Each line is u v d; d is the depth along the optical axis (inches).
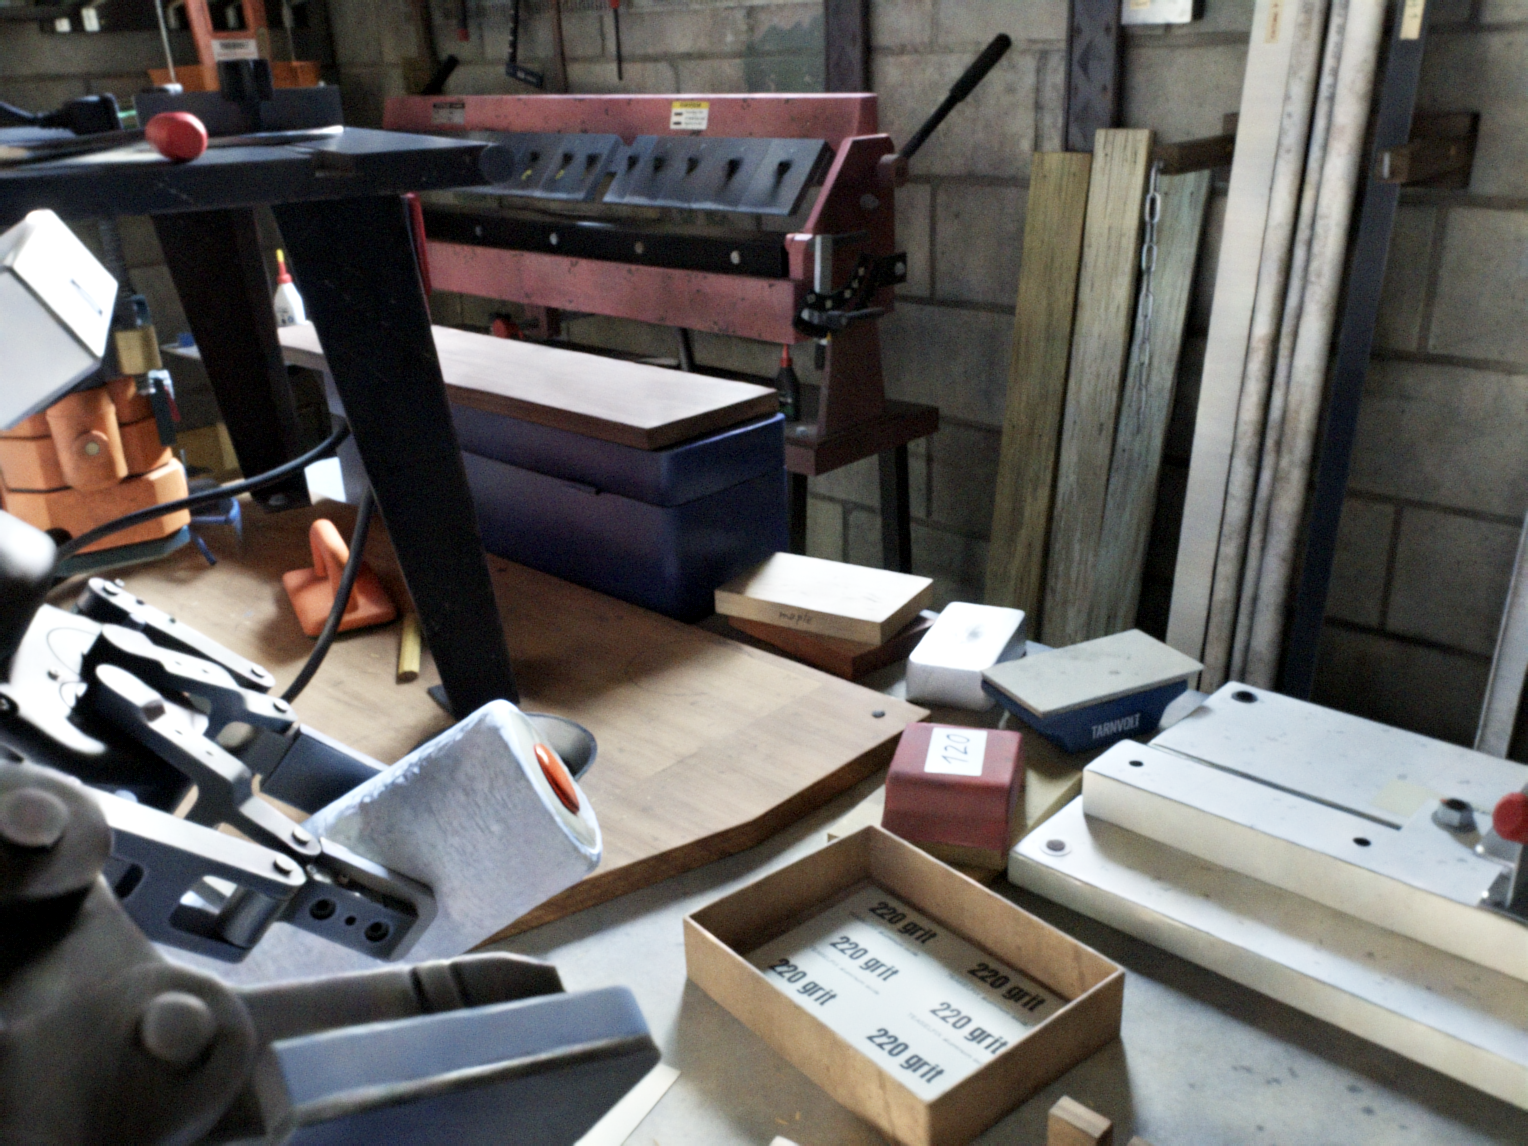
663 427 39.31
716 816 29.61
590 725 33.78
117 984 3.68
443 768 14.73
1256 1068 22.94
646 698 35.06
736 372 98.69
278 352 47.81
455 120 102.62
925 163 88.84
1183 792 27.62
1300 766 30.56
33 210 25.46
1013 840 28.86
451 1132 4.37
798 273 75.31
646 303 83.36
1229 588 75.99
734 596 39.63
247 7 115.98
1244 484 73.97
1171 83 76.10
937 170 88.36
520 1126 4.66
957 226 88.64
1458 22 65.81
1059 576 85.37
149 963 3.78
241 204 27.31
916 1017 24.02
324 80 131.45
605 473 40.98
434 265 97.75
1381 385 73.20
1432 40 66.62
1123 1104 22.28
